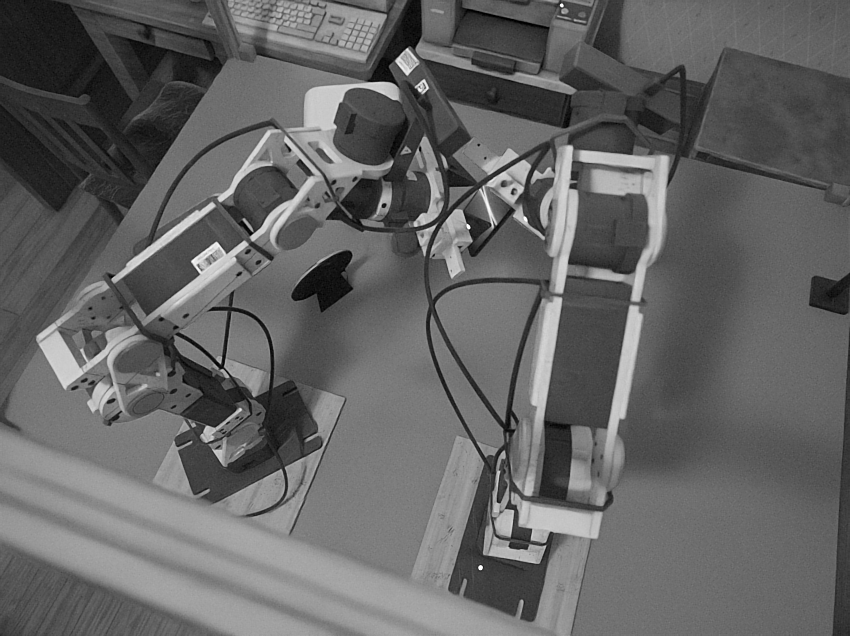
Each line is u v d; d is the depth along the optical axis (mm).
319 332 1049
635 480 929
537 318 1049
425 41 1583
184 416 683
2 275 2080
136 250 1120
